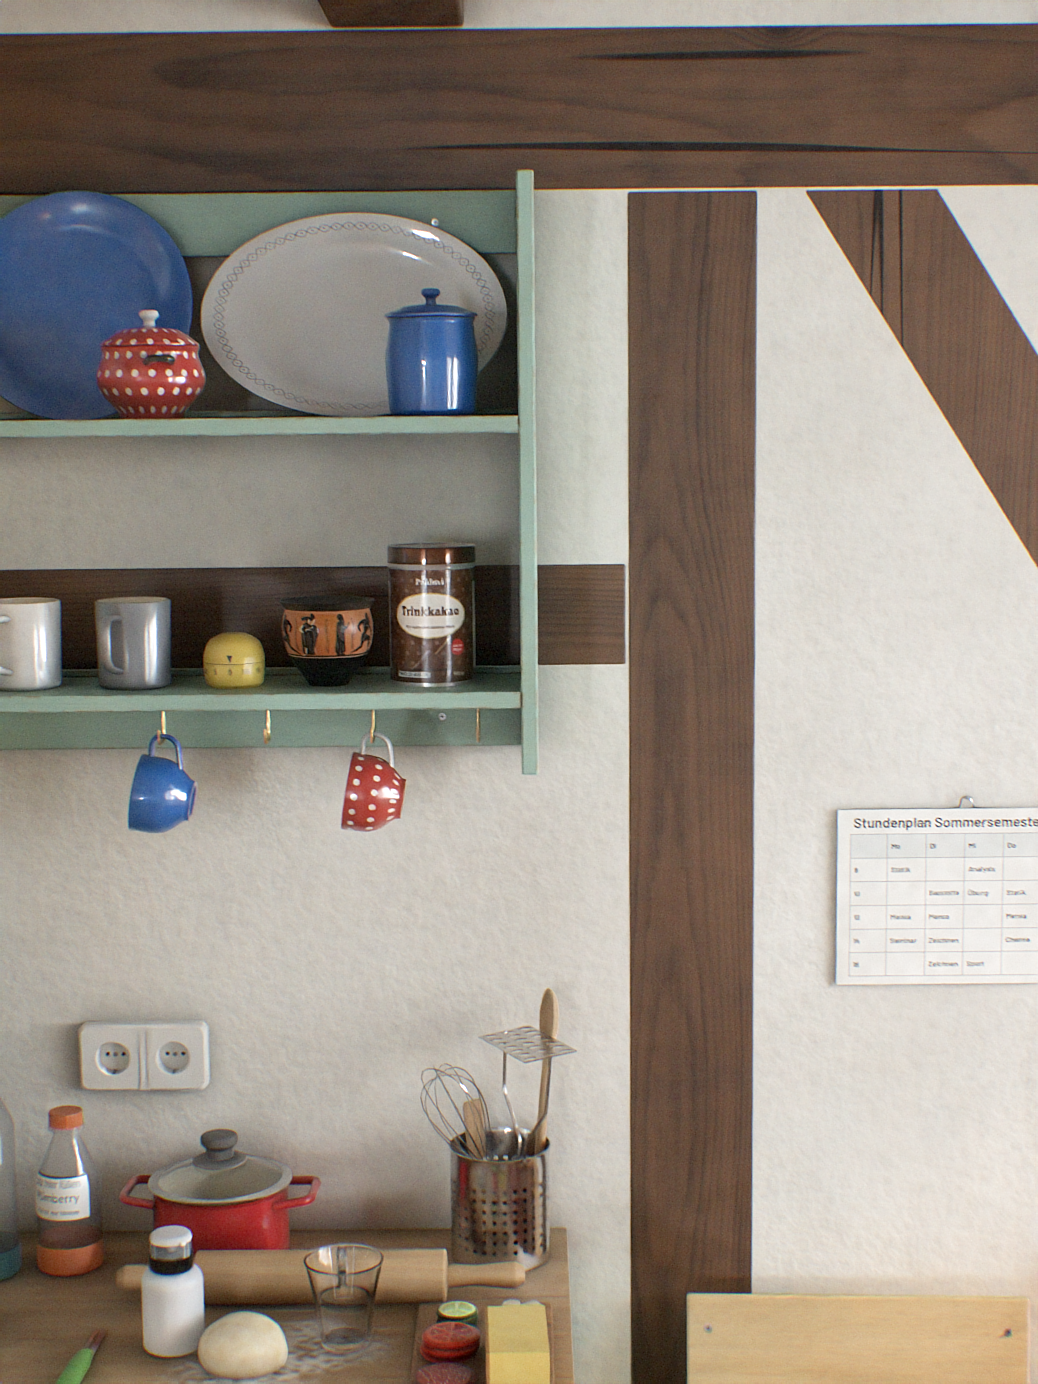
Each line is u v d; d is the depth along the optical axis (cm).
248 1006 251.4
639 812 248.0
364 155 238.2
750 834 248.3
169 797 227.6
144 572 244.5
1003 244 239.5
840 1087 252.5
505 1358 208.4
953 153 238.0
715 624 245.1
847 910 249.0
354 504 243.5
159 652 228.7
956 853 248.1
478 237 237.8
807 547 244.0
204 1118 253.2
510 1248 240.5
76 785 247.9
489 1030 251.7
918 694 246.3
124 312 236.5
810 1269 255.5
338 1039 251.9
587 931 250.1
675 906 249.5
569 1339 224.0
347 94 237.3
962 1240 255.0
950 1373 248.2
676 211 238.9
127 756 247.5
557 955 250.5
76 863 249.2
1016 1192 254.2
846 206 238.9
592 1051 252.0
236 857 249.0
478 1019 251.5
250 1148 253.7
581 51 236.7
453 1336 217.6
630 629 245.2
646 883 249.1
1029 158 238.1
